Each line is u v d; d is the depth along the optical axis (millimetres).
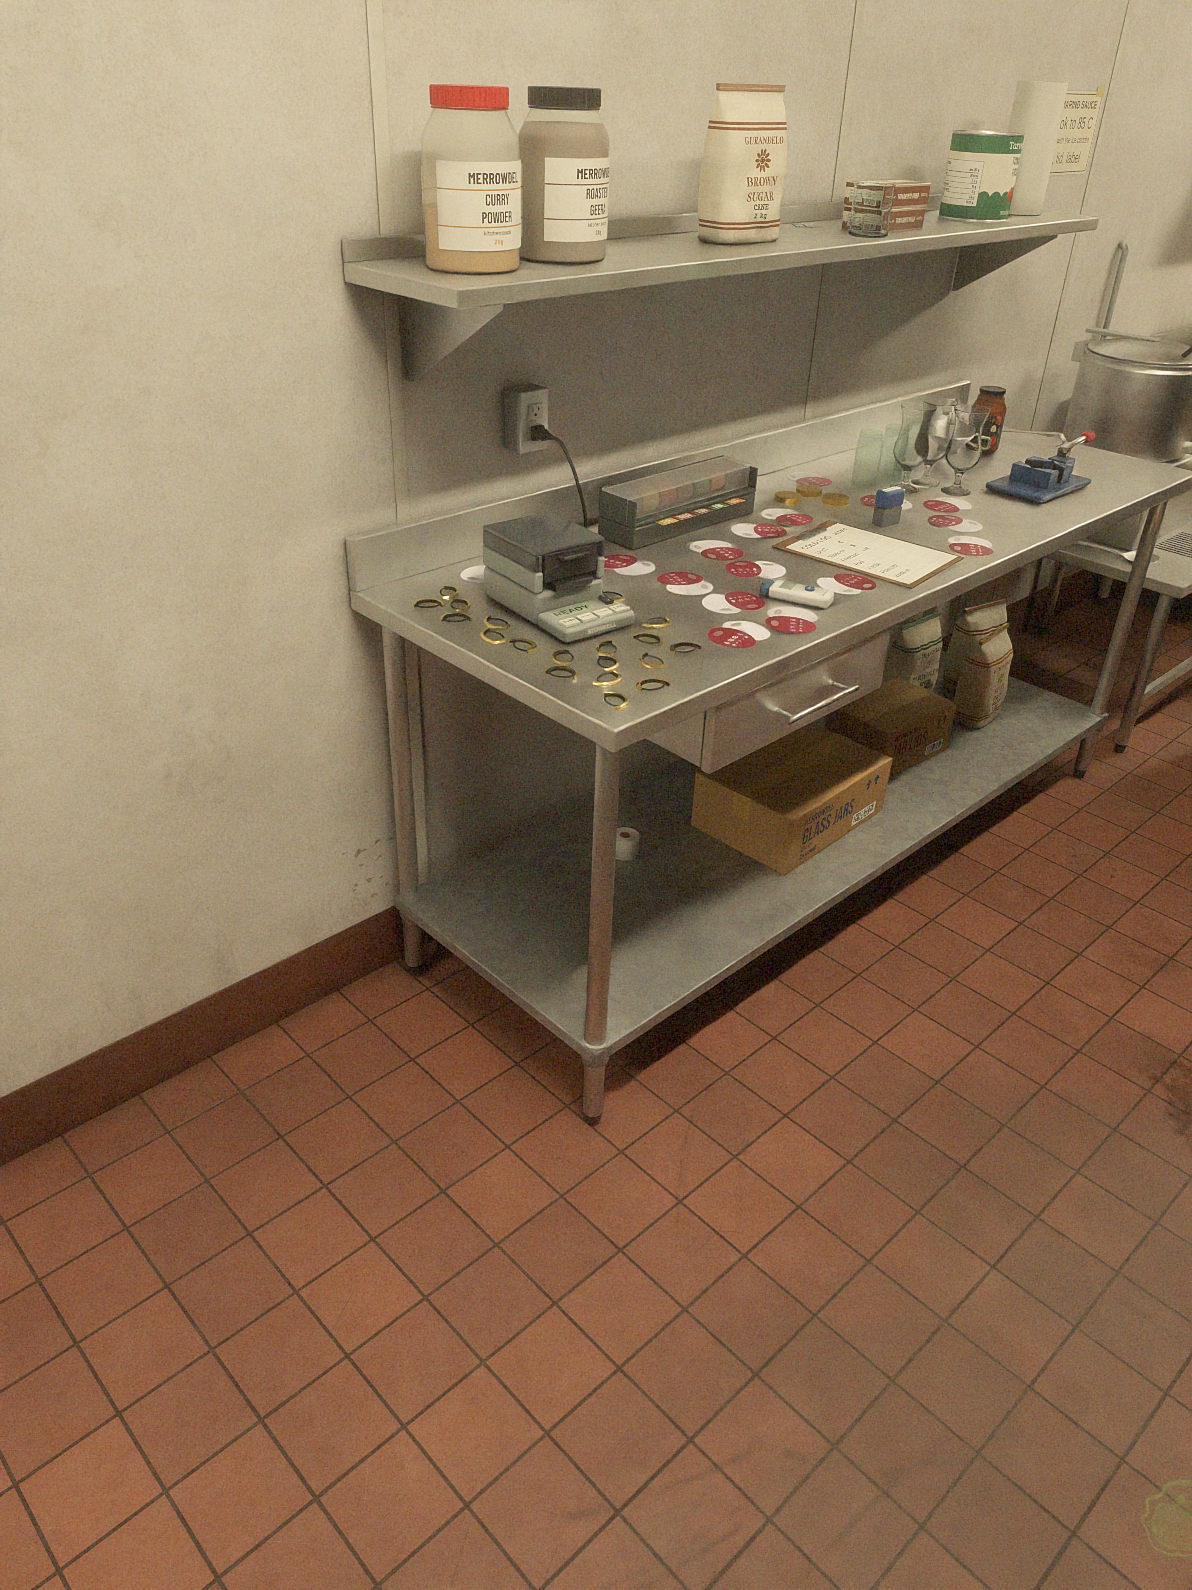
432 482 2172
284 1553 1591
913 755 3018
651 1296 1940
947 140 2822
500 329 2138
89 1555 1581
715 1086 2344
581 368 2311
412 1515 1637
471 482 2236
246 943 2316
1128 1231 2077
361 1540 1607
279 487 1957
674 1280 1966
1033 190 2804
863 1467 1712
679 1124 2257
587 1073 2172
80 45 1502
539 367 2237
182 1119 2230
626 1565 1591
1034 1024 2526
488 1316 1900
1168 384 3290
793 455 2866
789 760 2745
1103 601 4550
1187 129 3629
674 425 2564
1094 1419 1784
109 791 1968
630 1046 2432
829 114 2504
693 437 2623
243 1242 2004
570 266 1903
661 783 2927
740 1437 1744
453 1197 2096
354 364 1961
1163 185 3669
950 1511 1663
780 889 2563
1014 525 2553
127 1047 2212
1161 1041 2493
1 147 1488
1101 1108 2325
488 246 1774
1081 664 4092
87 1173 2116
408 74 1820
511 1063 2381
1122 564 3362
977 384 3380
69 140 1537
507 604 2061
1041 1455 1735
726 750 1958
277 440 1920
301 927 2402
